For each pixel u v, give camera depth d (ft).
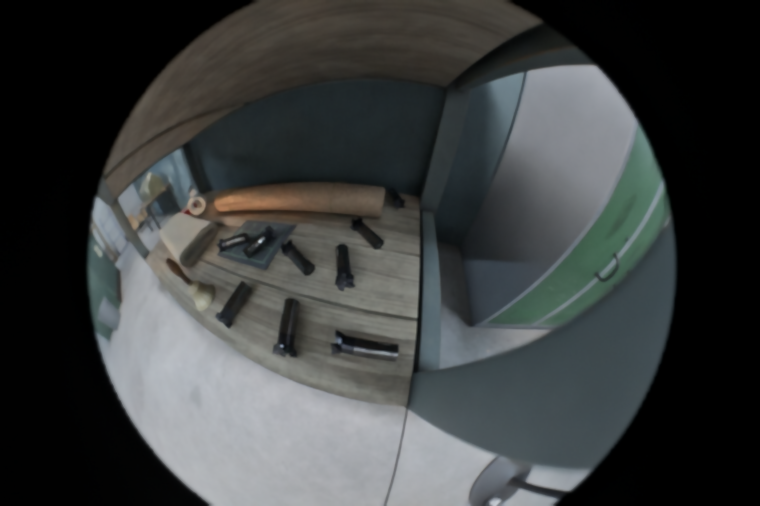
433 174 1.580
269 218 1.532
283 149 1.735
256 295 0.972
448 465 0.720
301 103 1.218
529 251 1.033
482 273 1.793
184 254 0.894
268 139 1.583
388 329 0.949
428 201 1.856
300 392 1.176
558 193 0.672
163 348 0.760
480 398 0.242
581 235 0.510
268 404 1.007
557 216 0.712
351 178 2.069
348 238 1.408
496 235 1.581
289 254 1.113
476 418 0.218
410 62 0.485
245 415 0.833
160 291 1.266
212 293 0.874
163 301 1.196
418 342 1.000
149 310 0.915
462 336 1.701
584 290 0.838
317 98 1.186
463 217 2.235
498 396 0.197
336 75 0.788
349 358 0.817
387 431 1.026
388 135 1.547
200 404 0.640
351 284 1.061
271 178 2.125
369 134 1.562
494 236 1.621
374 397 0.691
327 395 1.208
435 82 0.807
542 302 1.112
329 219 1.563
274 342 0.800
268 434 0.782
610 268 0.521
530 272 0.995
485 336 1.700
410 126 1.419
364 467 0.736
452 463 0.731
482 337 1.692
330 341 0.865
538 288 0.970
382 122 1.426
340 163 1.904
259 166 1.936
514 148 1.127
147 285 1.151
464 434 0.219
